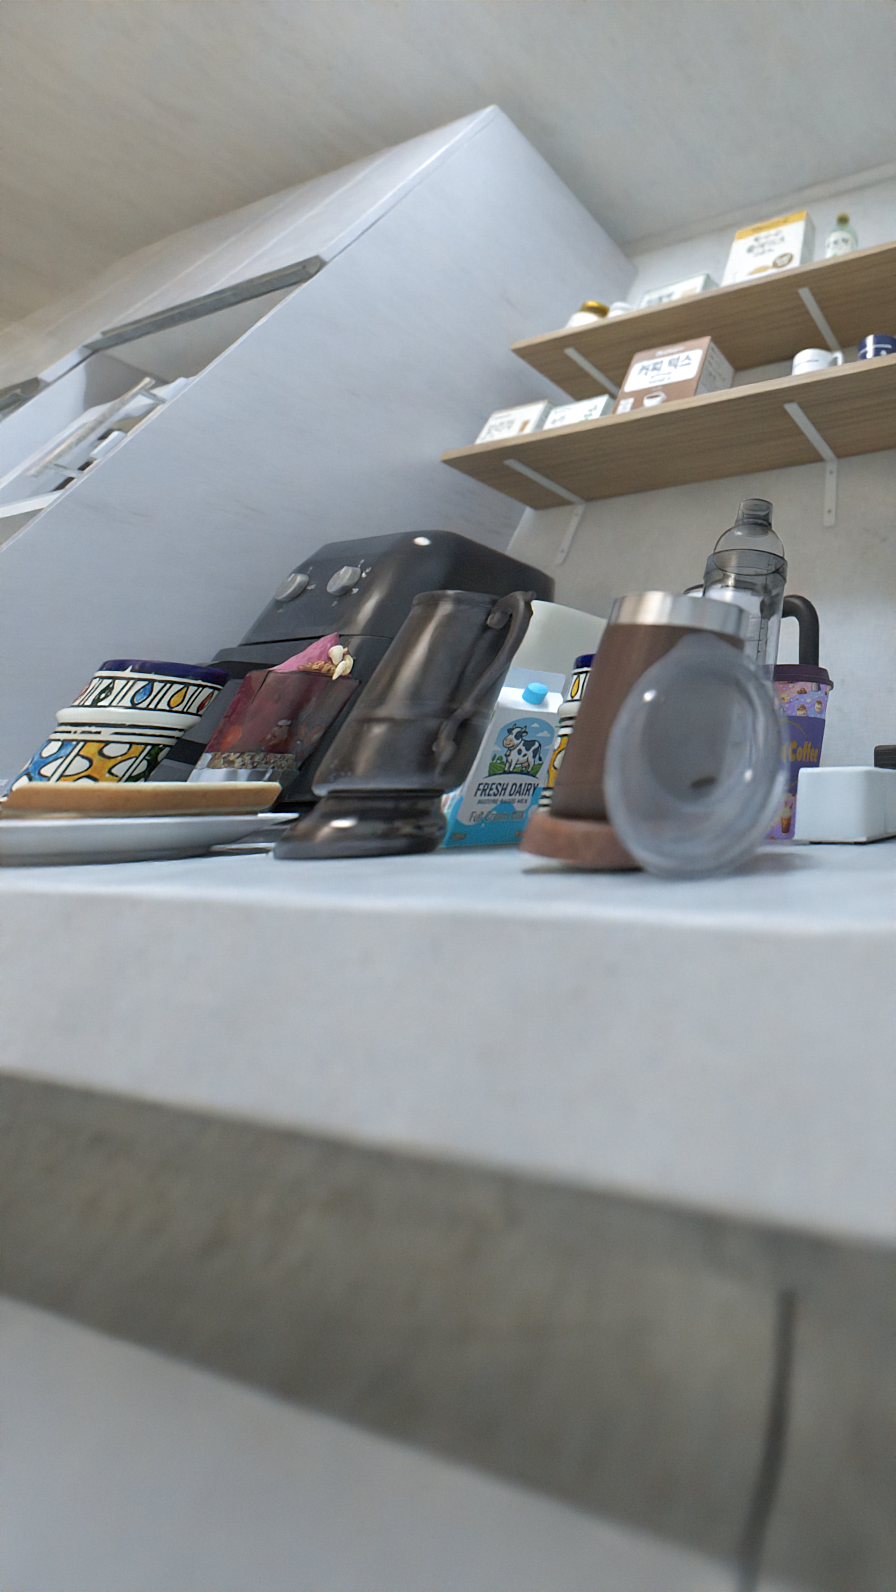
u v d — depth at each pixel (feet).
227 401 2.352
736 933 0.461
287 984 0.544
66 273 6.087
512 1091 0.440
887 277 3.215
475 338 3.572
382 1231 0.485
